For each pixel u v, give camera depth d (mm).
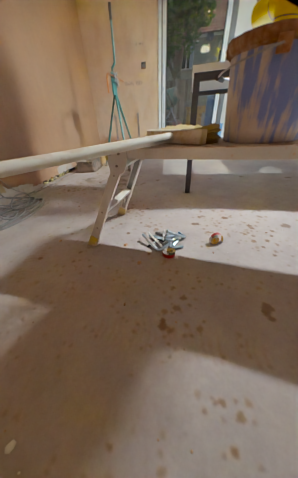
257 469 350
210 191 1574
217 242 944
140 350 537
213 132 645
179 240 992
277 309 619
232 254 869
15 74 1637
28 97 1781
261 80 513
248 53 510
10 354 551
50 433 407
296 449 367
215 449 374
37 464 372
